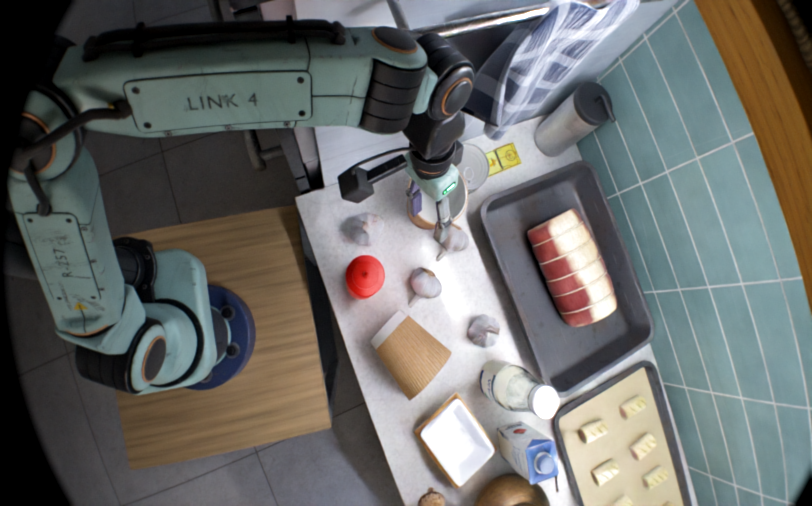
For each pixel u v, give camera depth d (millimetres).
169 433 618
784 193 223
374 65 226
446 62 264
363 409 1506
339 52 217
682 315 683
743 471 626
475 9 363
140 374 360
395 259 695
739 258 540
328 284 663
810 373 464
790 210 222
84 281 260
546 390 525
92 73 167
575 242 665
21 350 1218
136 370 353
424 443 628
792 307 475
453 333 701
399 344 596
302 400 678
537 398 521
